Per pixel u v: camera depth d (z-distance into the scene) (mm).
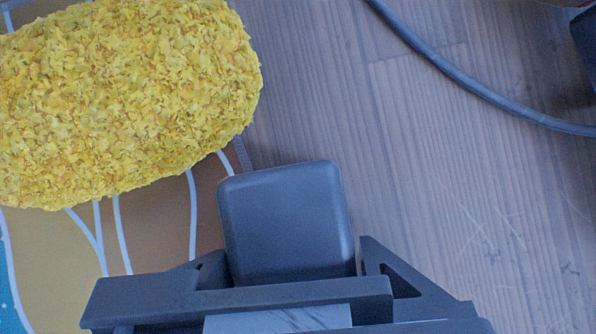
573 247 220
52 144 171
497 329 219
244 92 185
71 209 213
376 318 140
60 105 172
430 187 220
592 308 220
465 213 220
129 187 196
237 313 137
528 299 219
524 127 221
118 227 213
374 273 175
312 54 220
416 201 219
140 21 175
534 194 220
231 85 182
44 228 213
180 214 214
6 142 171
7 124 170
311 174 181
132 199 214
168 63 173
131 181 189
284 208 180
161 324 144
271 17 220
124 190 197
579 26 208
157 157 183
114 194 193
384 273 182
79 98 171
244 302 137
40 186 178
